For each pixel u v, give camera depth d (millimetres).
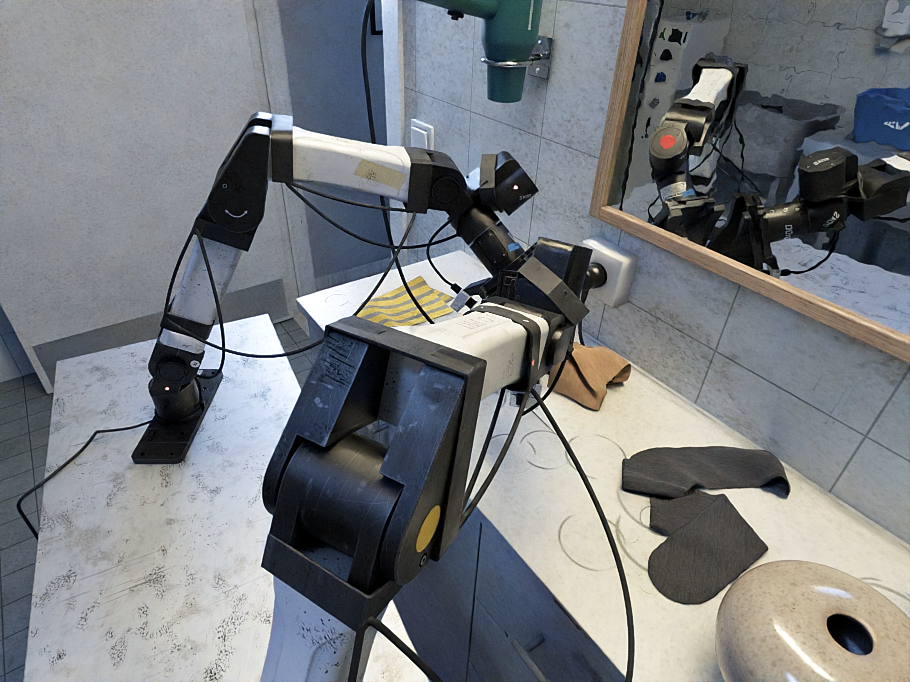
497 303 489
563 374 827
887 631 440
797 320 677
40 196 1806
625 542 642
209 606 609
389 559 274
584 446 764
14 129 1686
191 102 1922
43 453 1898
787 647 433
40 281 1925
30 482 1797
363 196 2720
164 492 733
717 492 705
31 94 1669
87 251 1963
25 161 1739
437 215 1287
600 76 800
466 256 1222
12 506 1720
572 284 551
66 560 650
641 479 698
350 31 2302
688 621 568
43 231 1858
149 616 599
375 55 2412
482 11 766
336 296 1071
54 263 1923
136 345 993
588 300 964
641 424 803
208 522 697
